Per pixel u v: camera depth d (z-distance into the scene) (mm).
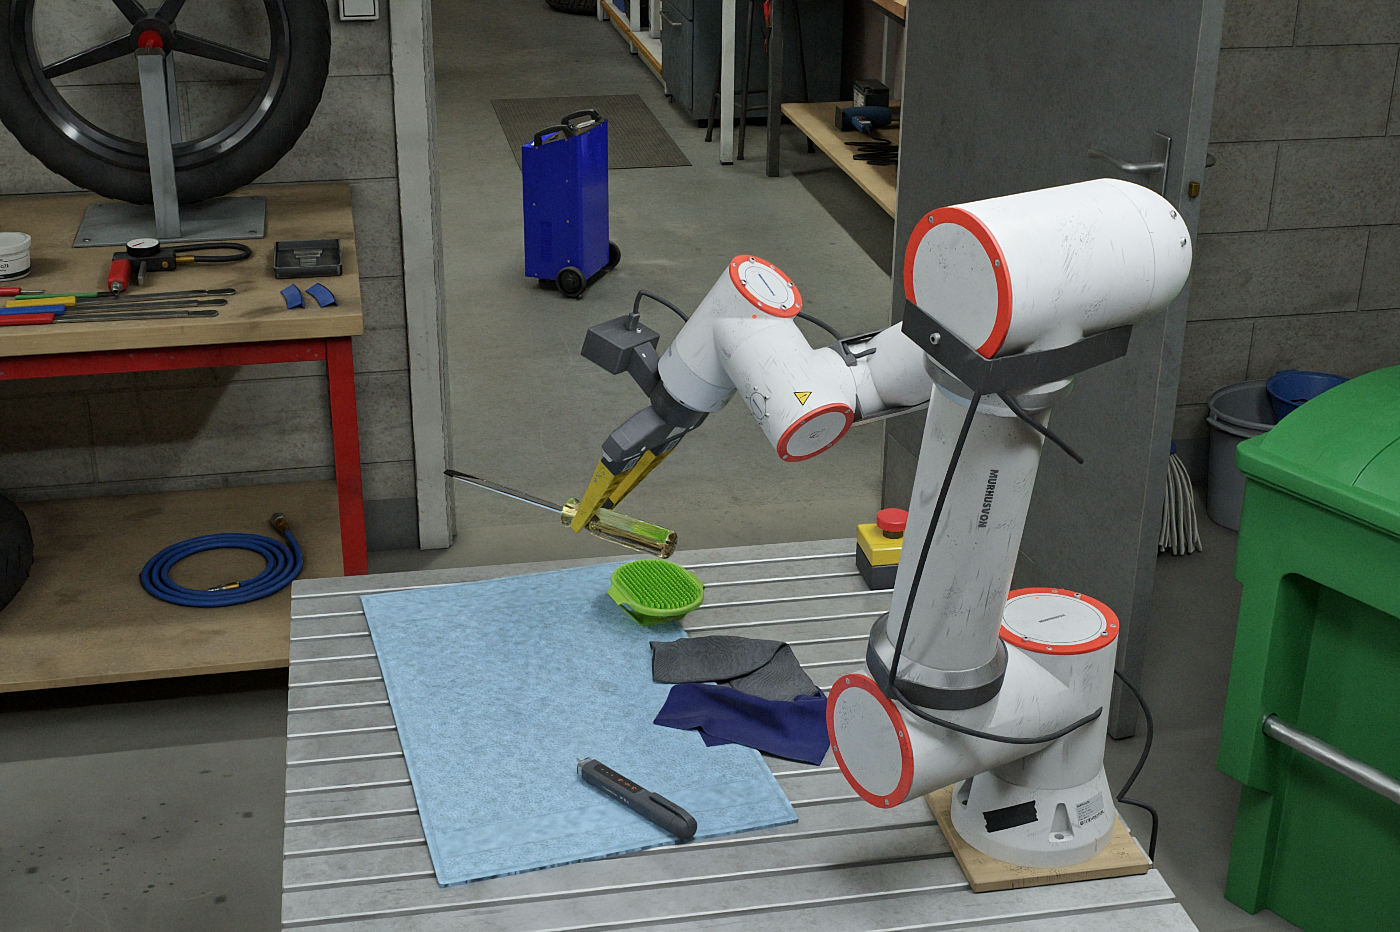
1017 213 1286
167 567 3364
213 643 3133
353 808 1717
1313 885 2701
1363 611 2512
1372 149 3944
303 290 2932
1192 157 2782
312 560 3421
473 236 5907
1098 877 1627
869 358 1694
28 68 3073
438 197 3622
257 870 2848
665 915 1578
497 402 4617
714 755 1799
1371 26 3827
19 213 3312
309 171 3503
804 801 1738
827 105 6515
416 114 3487
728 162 6748
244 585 3306
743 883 1620
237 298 2894
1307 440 2440
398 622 2036
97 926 2718
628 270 5602
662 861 1648
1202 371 4083
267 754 3146
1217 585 3753
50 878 2822
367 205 3552
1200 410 4123
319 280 2979
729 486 4171
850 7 7418
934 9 3494
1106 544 3145
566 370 4825
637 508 4059
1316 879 2694
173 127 3311
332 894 1599
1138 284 1322
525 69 8237
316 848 1660
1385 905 2603
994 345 1281
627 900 1596
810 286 5480
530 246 5382
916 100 3618
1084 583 3234
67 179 3182
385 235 3583
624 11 8930
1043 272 1272
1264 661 2540
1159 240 1328
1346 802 2615
